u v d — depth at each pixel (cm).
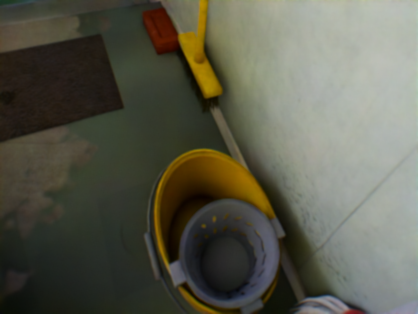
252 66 93.0
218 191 107.1
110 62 143.6
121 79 138.8
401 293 58.6
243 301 72.6
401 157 51.7
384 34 49.4
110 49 148.1
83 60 141.5
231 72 108.4
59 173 111.4
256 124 99.5
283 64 77.6
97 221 103.8
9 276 92.2
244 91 102.2
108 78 137.4
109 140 121.1
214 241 90.0
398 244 56.5
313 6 62.9
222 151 124.4
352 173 63.5
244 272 86.3
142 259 99.0
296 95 75.5
